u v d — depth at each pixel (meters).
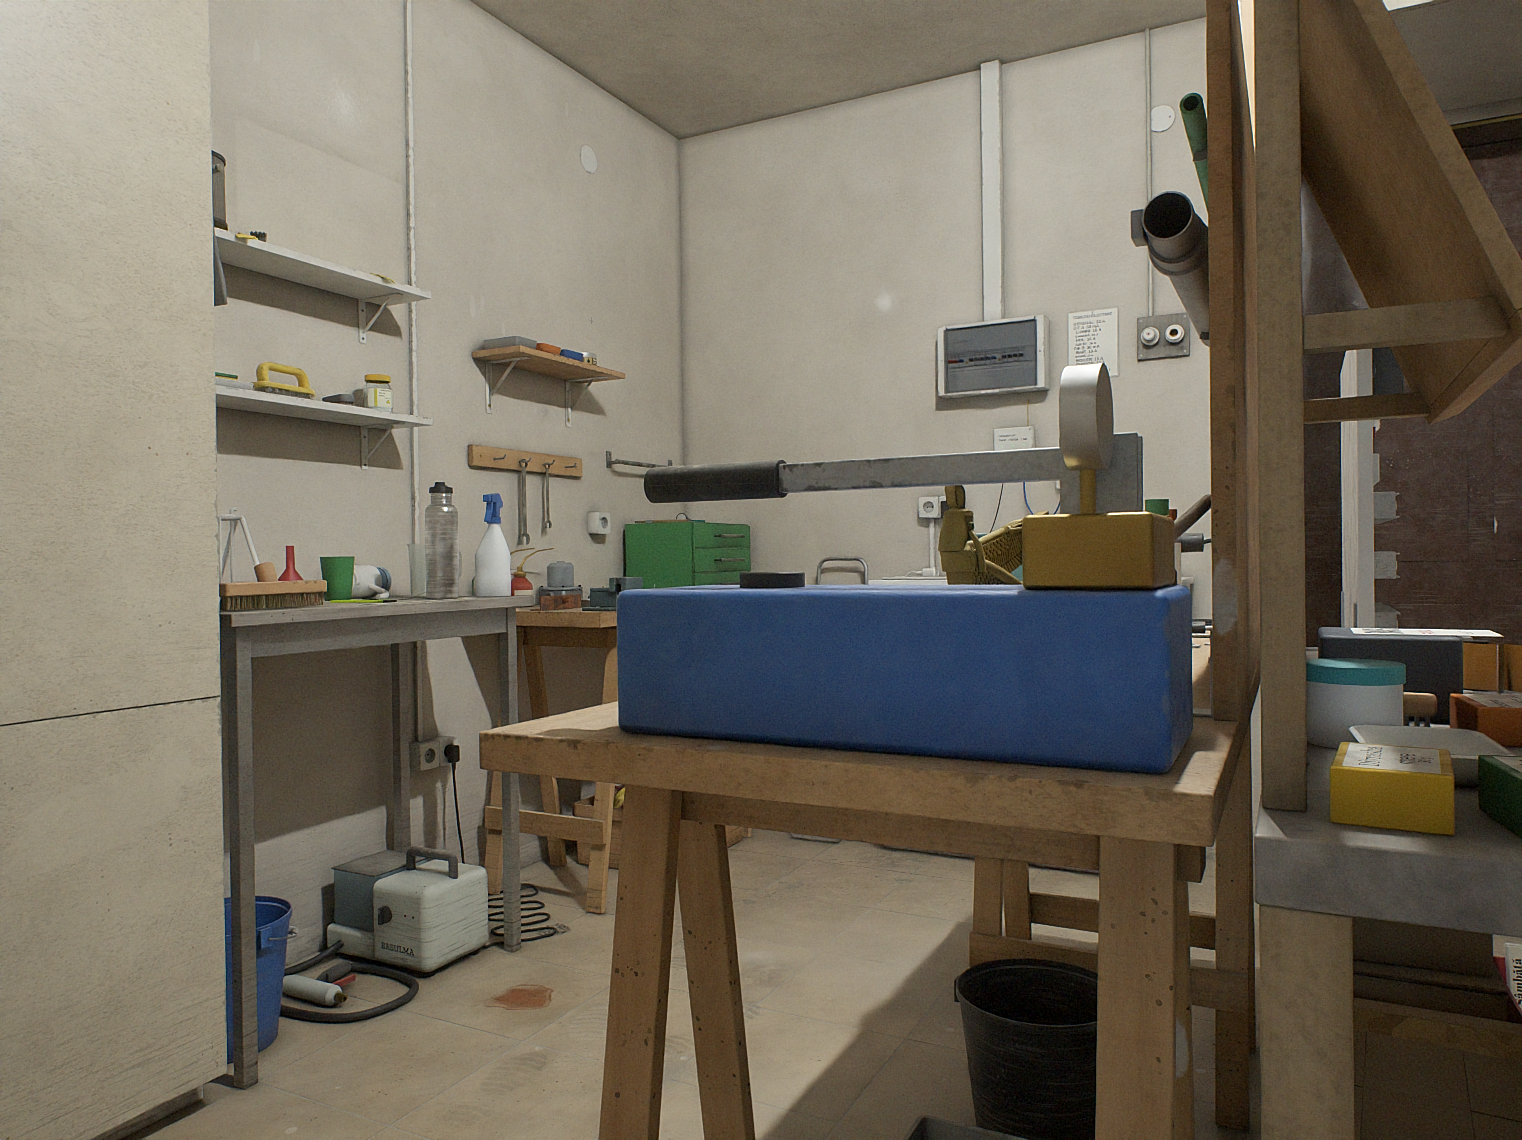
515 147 3.142
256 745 2.344
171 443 1.699
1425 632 0.957
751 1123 1.027
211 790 1.756
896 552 3.594
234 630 1.833
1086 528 0.642
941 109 3.500
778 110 3.729
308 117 2.483
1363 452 1.189
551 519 3.278
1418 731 0.760
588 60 3.337
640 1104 0.871
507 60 3.114
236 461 2.306
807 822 0.866
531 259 3.204
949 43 3.259
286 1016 2.136
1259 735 3.076
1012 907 2.091
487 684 3.013
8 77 1.488
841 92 3.592
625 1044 0.886
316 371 2.497
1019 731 0.650
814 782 0.677
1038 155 3.353
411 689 2.755
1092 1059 1.536
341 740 2.552
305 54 2.477
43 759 1.522
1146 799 0.583
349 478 2.581
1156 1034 0.701
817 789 0.676
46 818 1.525
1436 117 0.549
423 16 2.814
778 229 3.788
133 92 1.648
